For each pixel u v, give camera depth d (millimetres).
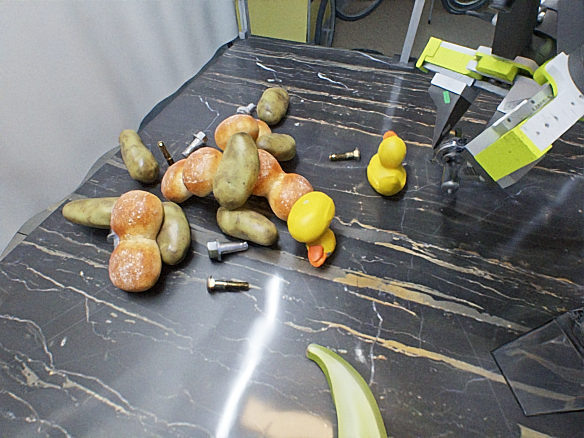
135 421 319
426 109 666
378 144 594
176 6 641
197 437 311
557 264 433
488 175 215
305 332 376
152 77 644
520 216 486
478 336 373
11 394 334
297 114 654
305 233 375
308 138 605
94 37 494
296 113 656
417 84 730
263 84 729
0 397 332
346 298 403
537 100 197
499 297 403
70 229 470
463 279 419
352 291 409
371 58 809
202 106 673
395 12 3173
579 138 606
